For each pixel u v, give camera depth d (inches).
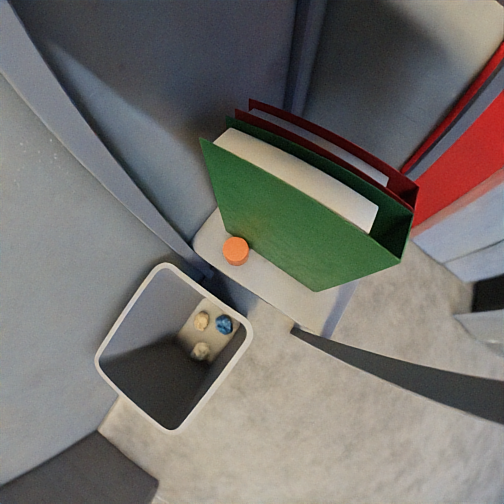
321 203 8.58
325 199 8.60
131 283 15.47
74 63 3.84
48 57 2.92
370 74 16.61
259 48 11.02
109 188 7.82
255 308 30.75
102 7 2.98
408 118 18.03
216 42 8.14
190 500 18.65
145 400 13.48
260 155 9.38
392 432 22.66
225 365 14.28
